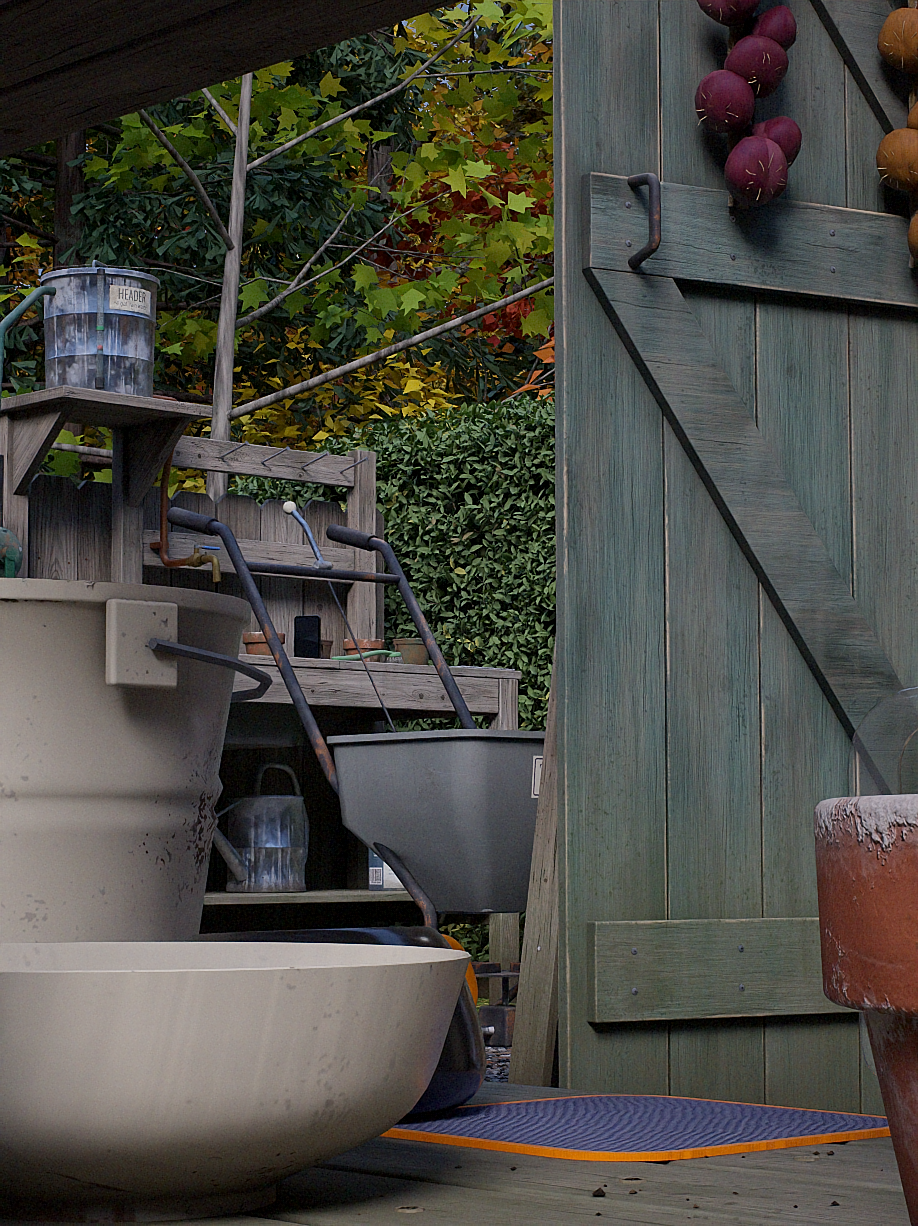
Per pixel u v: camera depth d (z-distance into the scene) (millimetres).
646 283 2735
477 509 7300
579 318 2713
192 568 6759
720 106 2738
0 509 6126
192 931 1026
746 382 2809
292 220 18788
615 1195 720
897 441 2902
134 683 964
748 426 2784
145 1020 629
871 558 2872
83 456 21022
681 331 2751
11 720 955
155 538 6684
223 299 15278
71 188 21163
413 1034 678
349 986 651
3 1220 675
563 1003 2650
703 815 2740
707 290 2794
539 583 7025
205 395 20783
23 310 6259
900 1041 441
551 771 3653
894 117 2912
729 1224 664
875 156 2918
